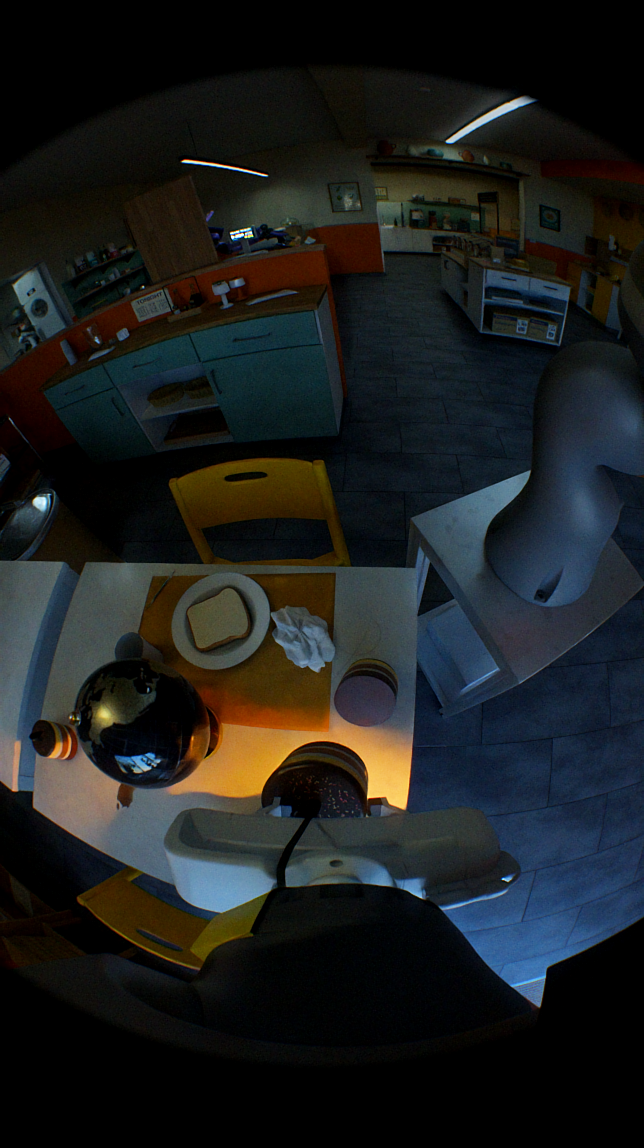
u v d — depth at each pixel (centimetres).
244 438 191.2
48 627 73.6
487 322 251.8
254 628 61.5
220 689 58.0
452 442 185.4
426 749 111.0
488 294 222.1
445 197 418.2
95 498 208.0
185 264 128.1
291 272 130.7
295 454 195.0
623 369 22.5
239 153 185.5
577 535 42.0
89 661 63.6
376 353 252.8
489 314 240.2
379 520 163.7
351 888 9.0
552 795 90.8
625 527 142.3
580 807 84.3
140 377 149.6
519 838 84.5
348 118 80.4
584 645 118.6
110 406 166.1
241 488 88.6
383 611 61.7
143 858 40.8
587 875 64.2
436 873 11.8
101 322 147.0
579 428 30.0
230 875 11.7
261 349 138.0
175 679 41.4
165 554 171.5
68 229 145.3
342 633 60.6
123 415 173.4
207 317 129.6
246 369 148.5
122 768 31.5
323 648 57.6
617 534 141.2
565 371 27.9
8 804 100.9
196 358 141.6
